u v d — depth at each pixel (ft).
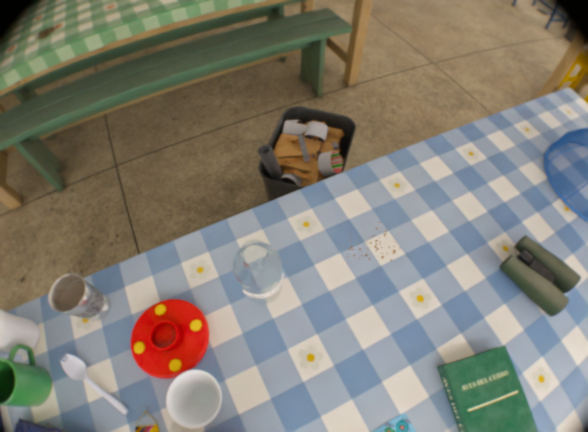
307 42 5.163
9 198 4.879
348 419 1.591
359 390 1.661
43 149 5.016
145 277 1.967
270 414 1.603
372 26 7.925
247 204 5.157
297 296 1.914
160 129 5.999
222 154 5.678
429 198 2.267
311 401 1.635
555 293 1.740
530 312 1.855
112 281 1.951
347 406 1.622
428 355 1.746
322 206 2.230
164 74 4.590
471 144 2.538
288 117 3.996
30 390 1.445
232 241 2.093
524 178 2.373
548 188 2.330
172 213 5.069
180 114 6.201
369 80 6.761
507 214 2.207
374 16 8.212
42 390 1.540
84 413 1.572
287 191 3.505
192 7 3.803
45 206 5.143
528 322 1.825
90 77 4.625
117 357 1.728
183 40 7.583
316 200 2.254
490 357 1.653
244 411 1.609
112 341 1.771
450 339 1.787
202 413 1.555
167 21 3.803
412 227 2.150
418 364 1.723
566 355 1.716
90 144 5.839
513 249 2.069
